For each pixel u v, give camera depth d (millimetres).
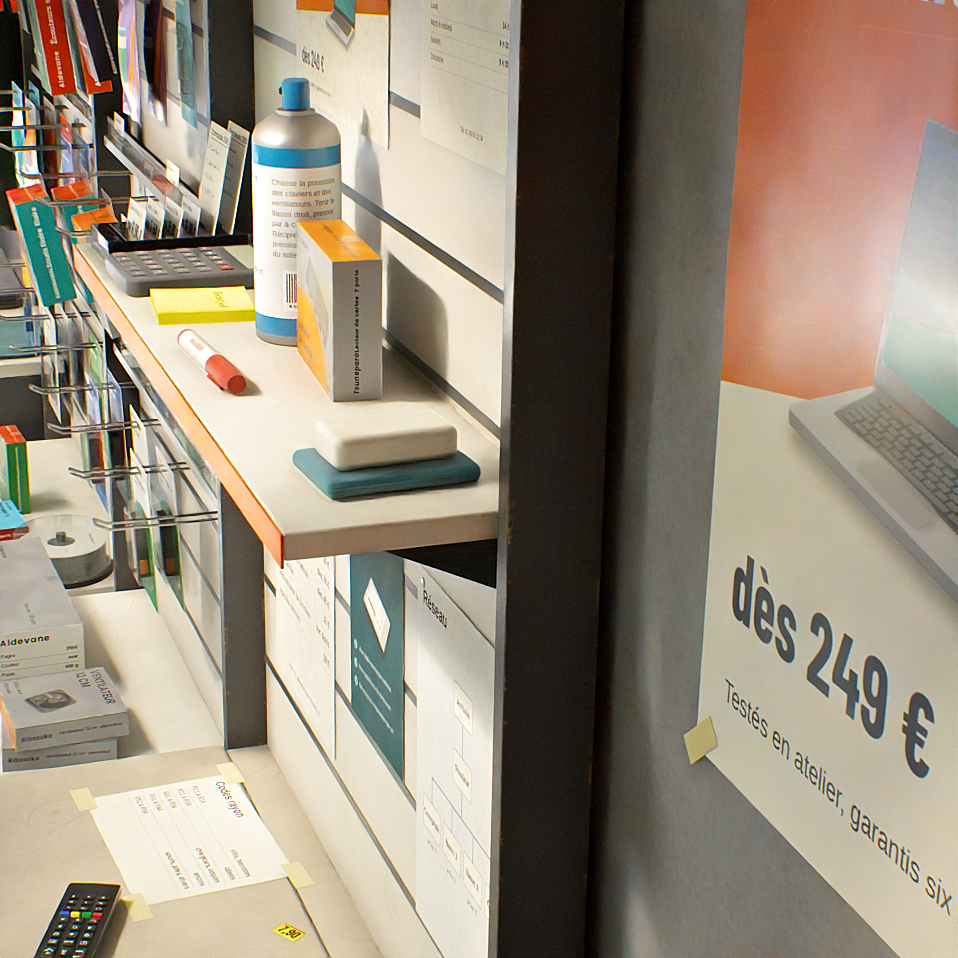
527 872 1223
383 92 1423
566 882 1236
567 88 1062
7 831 1856
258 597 1975
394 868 1607
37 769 2182
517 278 1089
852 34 858
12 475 2907
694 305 1041
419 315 1399
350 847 1742
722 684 1049
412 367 1427
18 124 2976
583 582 1168
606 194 1090
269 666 1986
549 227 1085
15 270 3878
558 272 1096
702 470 1052
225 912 1730
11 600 2376
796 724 972
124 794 1927
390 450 1183
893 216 839
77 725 2172
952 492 816
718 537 1036
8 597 2385
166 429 2237
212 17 1772
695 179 1025
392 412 1221
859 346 874
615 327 1144
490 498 1174
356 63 1481
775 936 1023
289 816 1893
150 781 1954
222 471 1251
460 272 1303
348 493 1167
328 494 1164
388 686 1566
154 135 2303
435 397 1366
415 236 1388
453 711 1409
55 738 2167
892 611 873
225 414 1321
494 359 1258
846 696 921
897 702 877
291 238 1451
